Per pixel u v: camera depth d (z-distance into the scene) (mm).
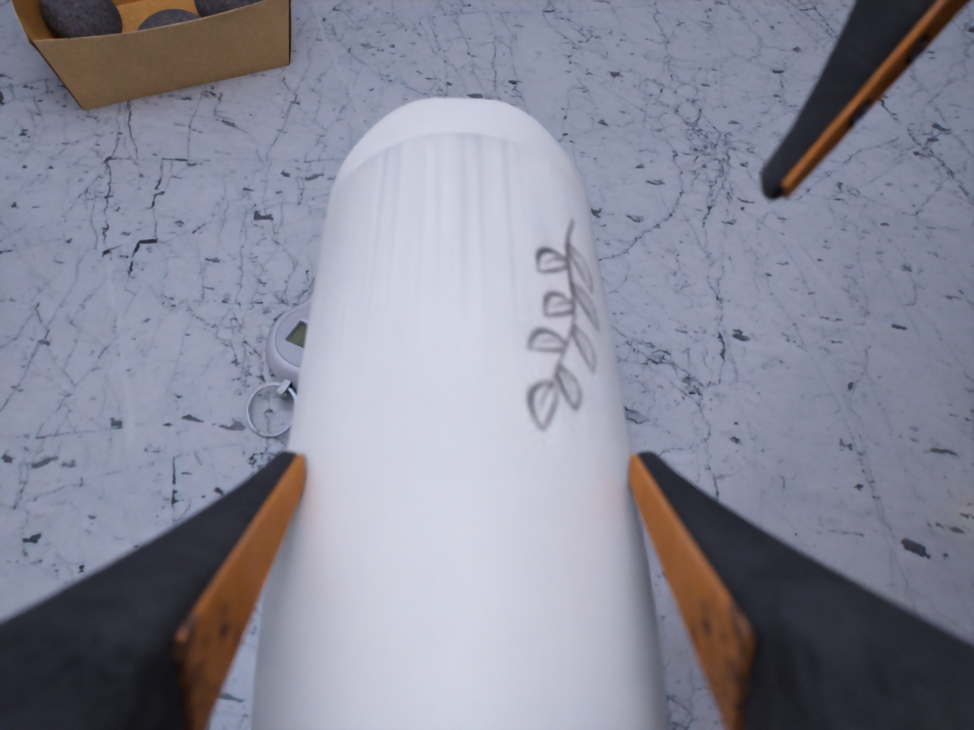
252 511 110
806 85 631
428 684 103
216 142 568
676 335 491
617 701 110
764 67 641
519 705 103
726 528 104
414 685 103
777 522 425
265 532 109
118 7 650
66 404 447
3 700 67
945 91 633
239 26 566
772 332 495
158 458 431
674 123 599
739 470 441
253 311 488
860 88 117
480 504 119
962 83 640
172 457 432
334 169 558
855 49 117
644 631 123
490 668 105
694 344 487
